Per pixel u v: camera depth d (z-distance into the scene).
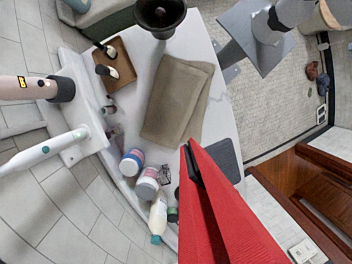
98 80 0.342
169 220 0.472
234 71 1.156
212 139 0.433
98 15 0.290
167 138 0.408
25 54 0.131
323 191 1.465
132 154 0.364
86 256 0.146
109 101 0.347
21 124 0.123
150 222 0.326
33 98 0.122
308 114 1.390
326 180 1.589
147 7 0.212
